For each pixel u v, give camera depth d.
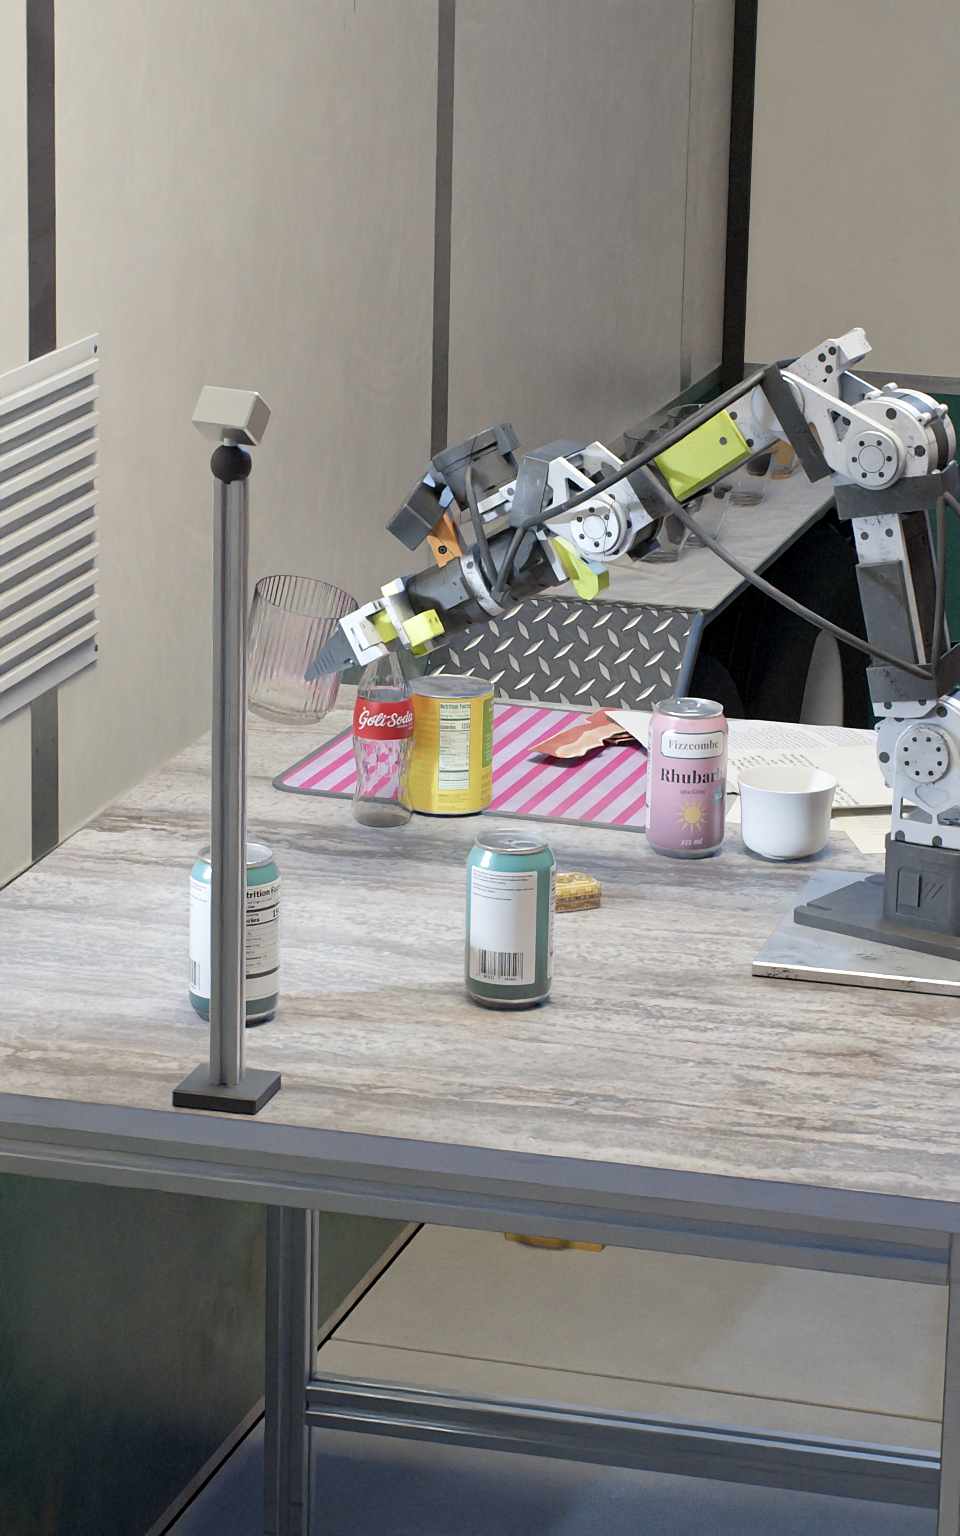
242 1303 4.641
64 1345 4.127
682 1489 4.583
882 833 3.680
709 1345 4.951
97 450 3.960
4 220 3.729
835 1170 2.913
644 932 3.406
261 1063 3.093
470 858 3.206
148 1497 4.405
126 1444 4.325
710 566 5.297
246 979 3.154
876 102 6.298
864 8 6.270
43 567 3.880
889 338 6.377
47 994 3.230
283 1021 3.182
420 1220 2.977
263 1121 2.979
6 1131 3.042
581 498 3.324
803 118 6.333
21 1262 3.997
